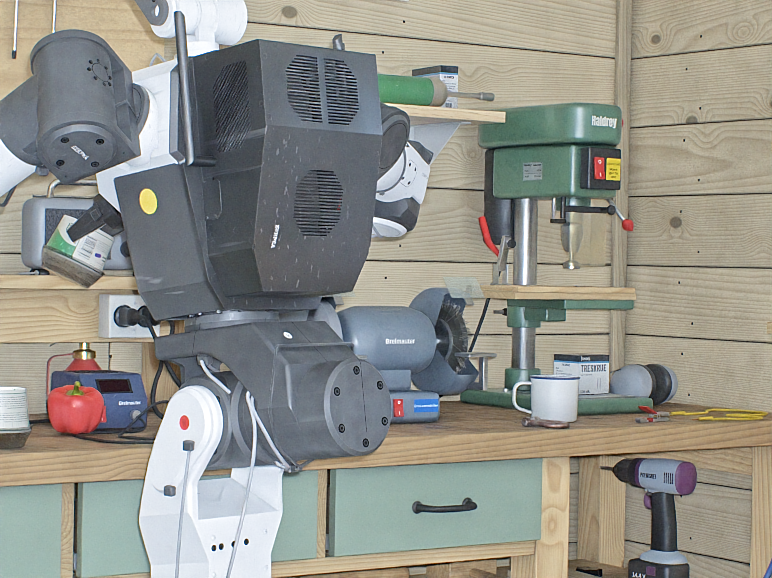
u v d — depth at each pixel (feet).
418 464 10.213
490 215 12.609
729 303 12.709
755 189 12.523
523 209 12.457
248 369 7.525
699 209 12.944
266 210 7.371
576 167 11.883
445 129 12.221
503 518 10.541
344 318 10.826
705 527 12.878
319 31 12.098
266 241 7.394
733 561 12.681
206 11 7.976
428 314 11.270
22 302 10.571
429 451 10.146
